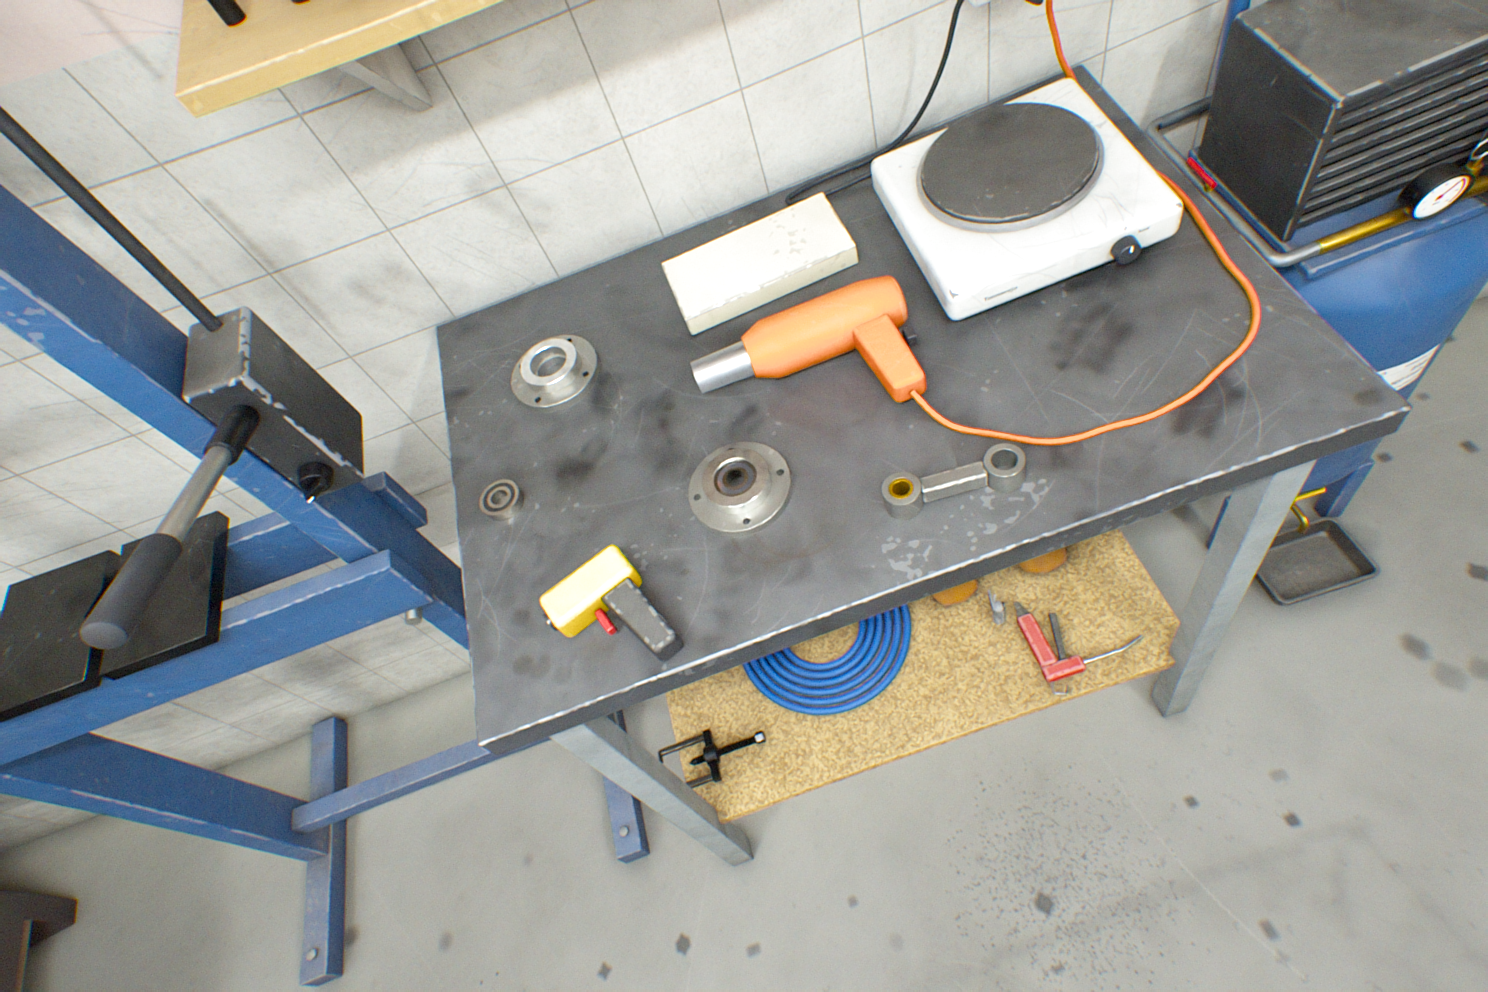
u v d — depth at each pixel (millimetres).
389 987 1658
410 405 1298
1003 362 943
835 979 1488
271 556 1168
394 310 1163
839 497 904
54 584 1133
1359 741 1495
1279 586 1643
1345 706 1525
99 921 1870
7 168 930
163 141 939
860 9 1017
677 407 1020
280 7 757
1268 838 1453
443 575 1225
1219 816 1482
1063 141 985
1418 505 1668
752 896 1581
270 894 1807
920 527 865
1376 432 835
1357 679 1542
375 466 1378
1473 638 1539
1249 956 1384
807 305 963
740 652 853
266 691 1798
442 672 1929
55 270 751
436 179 1038
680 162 1102
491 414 1086
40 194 955
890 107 1124
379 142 989
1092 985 1406
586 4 935
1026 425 896
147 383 804
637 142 1067
